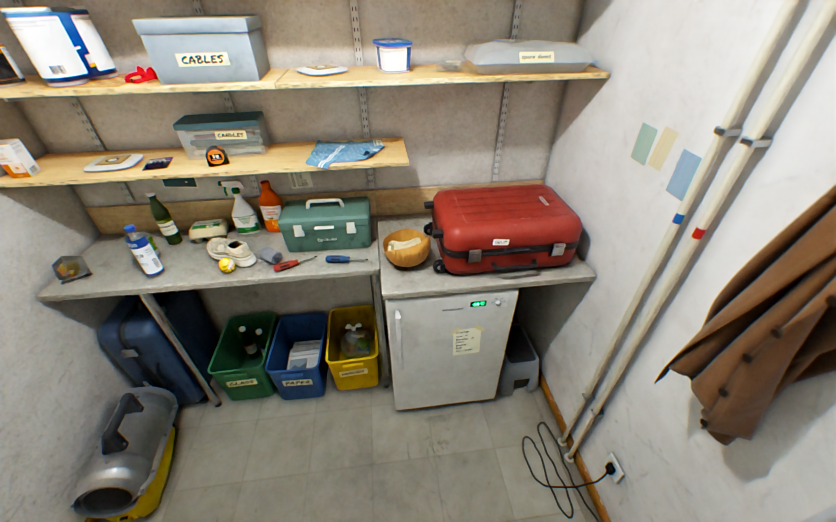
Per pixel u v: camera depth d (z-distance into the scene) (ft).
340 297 6.972
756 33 2.504
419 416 6.175
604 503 4.904
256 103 4.677
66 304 4.802
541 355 6.603
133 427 4.909
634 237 3.892
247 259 4.771
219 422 6.112
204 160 4.462
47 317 4.522
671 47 3.217
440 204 4.744
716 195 2.747
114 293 4.490
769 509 2.680
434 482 5.340
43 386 4.399
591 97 4.457
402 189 5.655
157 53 3.466
